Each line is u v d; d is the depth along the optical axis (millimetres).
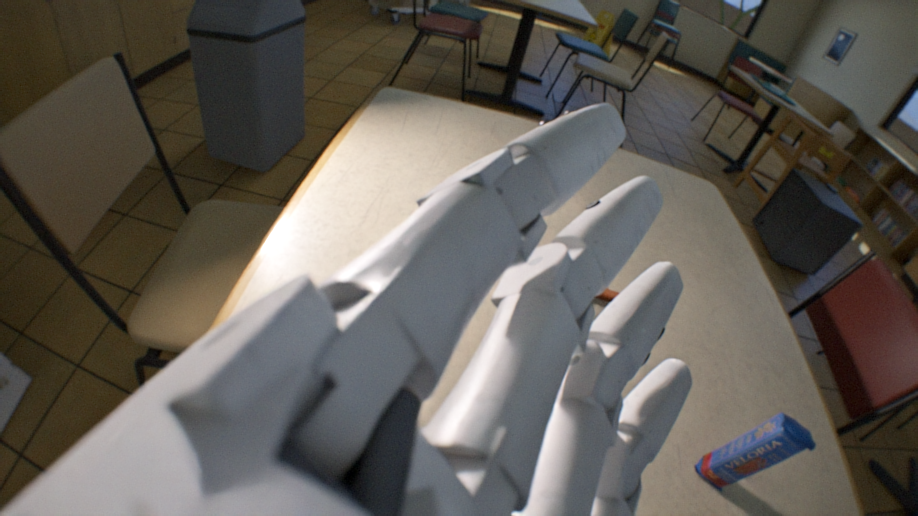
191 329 610
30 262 1033
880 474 1033
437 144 591
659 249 523
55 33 1217
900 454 1137
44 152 408
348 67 2586
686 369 80
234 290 347
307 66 2503
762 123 2579
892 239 2790
